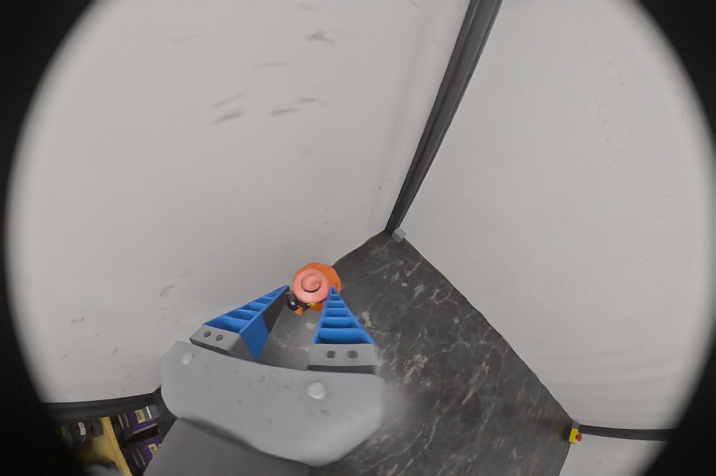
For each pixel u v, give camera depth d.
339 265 0.494
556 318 0.227
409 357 0.363
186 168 0.078
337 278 0.163
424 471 0.161
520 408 0.247
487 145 0.231
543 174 0.173
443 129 0.255
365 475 0.156
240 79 0.064
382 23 0.080
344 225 0.370
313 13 0.051
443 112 0.227
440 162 0.335
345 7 0.056
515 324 0.349
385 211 0.480
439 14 0.082
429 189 0.404
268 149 0.126
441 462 0.175
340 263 0.498
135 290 0.072
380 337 0.388
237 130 0.091
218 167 0.100
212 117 0.069
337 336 0.077
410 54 0.125
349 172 0.247
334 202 0.278
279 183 0.164
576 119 0.084
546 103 0.109
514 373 0.329
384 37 0.095
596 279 0.131
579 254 0.156
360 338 0.078
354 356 0.058
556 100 0.094
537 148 0.160
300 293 0.099
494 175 0.250
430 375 0.336
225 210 0.133
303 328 0.370
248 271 0.223
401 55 0.122
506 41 0.089
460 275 0.467
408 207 0.479
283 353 0.321
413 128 0.259
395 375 0.332
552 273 0.217
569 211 0.155
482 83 0.167
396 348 0.375
